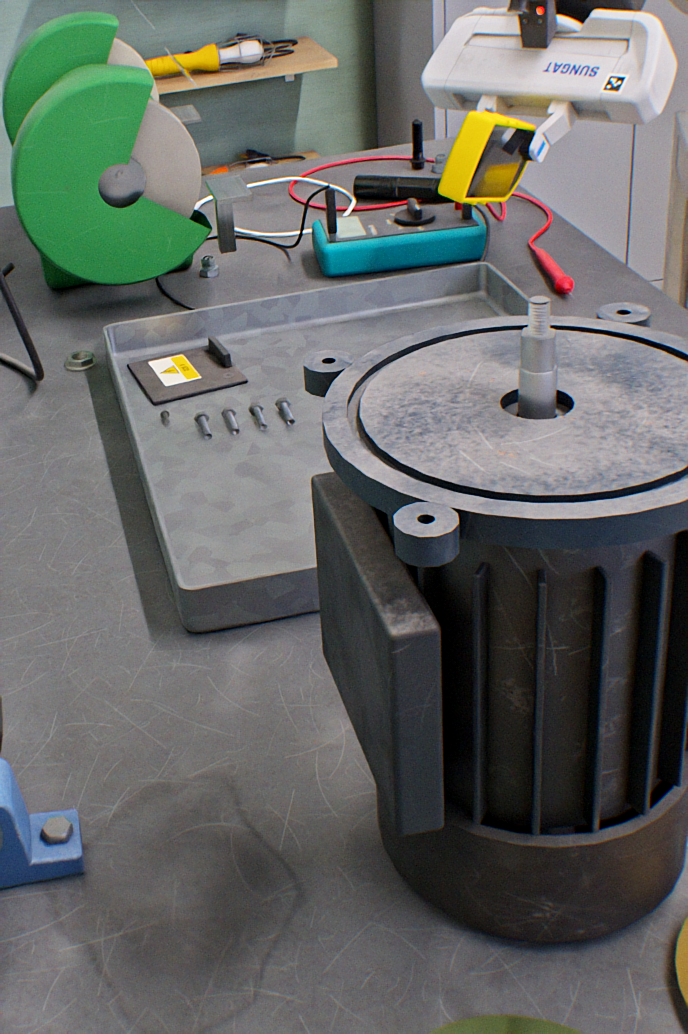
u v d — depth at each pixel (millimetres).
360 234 1210
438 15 2657
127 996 546
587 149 2831
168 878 600
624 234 2935
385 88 3083
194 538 843
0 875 601
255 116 3160
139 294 1237
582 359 523
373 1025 520
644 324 550
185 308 1194
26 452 983
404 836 560
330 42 3103
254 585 746
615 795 516
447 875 543
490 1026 506
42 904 595
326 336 1094
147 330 1099
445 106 1102
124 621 779
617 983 524
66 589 816
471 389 511
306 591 754
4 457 980
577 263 1179
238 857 606
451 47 1088
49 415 1034
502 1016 510
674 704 509
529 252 1216
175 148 1139
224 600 748
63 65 1355
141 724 696
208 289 1228
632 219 2920
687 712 507
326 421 502
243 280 1238
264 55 2958
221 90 3120
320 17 3073
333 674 589
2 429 1022
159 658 744
